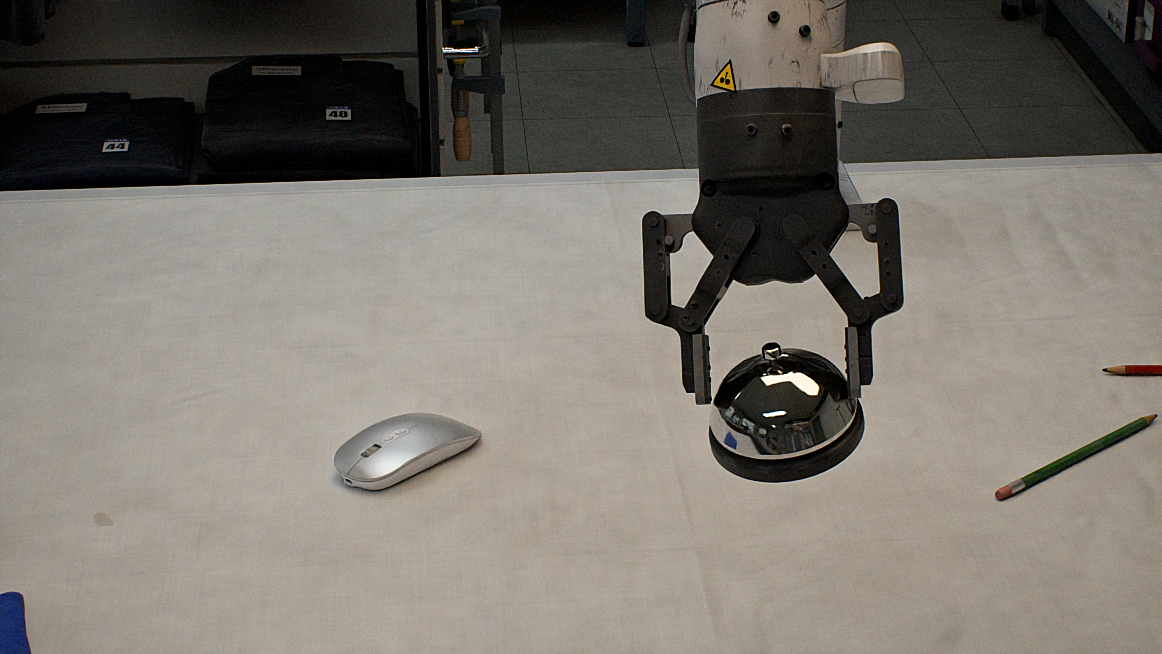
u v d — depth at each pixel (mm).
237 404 1704
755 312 1845
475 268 1925
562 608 1451
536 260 1939
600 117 4814
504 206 2046
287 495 1582
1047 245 1964
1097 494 1579
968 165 2139
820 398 1246
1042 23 5274
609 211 2035
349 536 1532
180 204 2053
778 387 1247
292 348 1789
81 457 1631
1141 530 1535
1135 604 1453
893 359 1768
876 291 1880
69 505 1570
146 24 3439
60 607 1454
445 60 5146
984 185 2087
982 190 2076
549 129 4751
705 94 1254
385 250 1959
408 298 1871
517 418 1682
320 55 3488
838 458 1252
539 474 1607
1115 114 4819
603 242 1973
